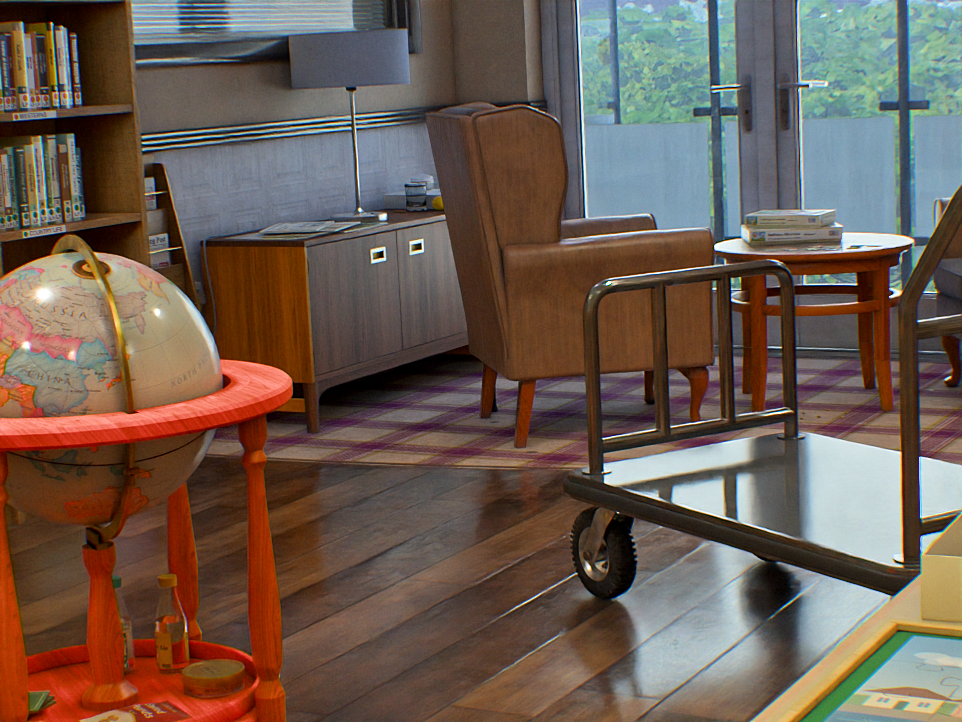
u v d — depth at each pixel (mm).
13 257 5583
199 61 6329
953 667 1332
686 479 4029
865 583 3332
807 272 6039
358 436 6177
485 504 5184
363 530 4965
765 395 6537
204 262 6354
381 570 4568
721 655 3808
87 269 2980
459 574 4498
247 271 6276
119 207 5655
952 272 6145
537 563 4561
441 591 4363
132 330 2930
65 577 4648
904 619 1477
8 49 5169
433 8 7646
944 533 1530
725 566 4453
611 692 3622
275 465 5824
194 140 6318
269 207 6728
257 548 3028
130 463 2907
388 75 6574
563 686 3670
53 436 2778
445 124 5915
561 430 6110
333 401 6836
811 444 4314
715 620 4041
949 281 6179
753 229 6337
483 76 7750
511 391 6859
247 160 6608
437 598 4308
